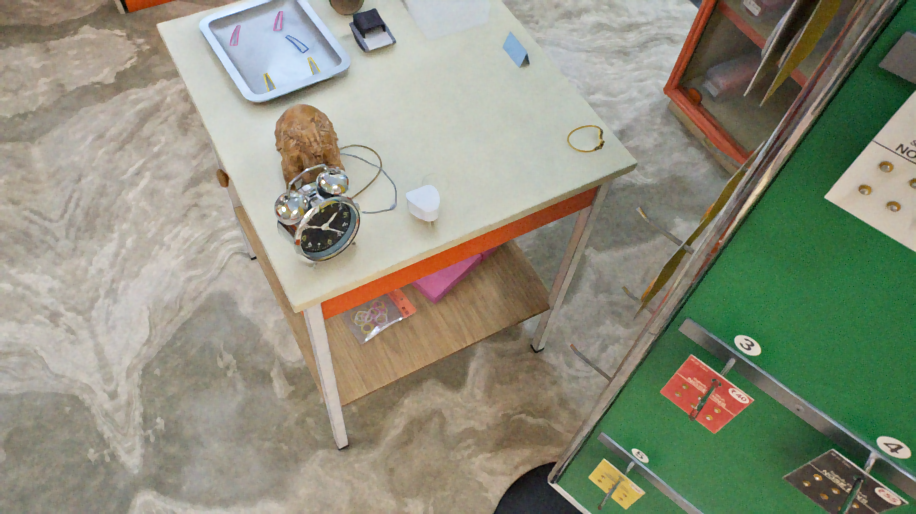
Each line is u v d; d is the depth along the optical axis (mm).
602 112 2291
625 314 1898
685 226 2065
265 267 1637
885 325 444
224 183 1195
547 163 1168
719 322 550
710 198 2125
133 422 1670
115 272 1880
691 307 562
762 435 606
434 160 1158
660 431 722
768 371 548
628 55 2440
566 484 1002
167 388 1718
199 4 2455
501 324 1592
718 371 591
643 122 2277
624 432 778
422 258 1074
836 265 440
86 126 2138
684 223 2071
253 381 1739
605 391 738
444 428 1702
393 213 1097
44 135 2111
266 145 1154
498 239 1208
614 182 2139
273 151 1149
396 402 1730
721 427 590
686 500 778
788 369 531
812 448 571
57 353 1751
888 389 476
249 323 1822
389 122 1197
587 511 1011
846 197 368
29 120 2138
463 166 1155
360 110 1207
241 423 1682
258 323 1823
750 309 517
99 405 1688
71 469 1606
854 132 378
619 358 1827
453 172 1147
